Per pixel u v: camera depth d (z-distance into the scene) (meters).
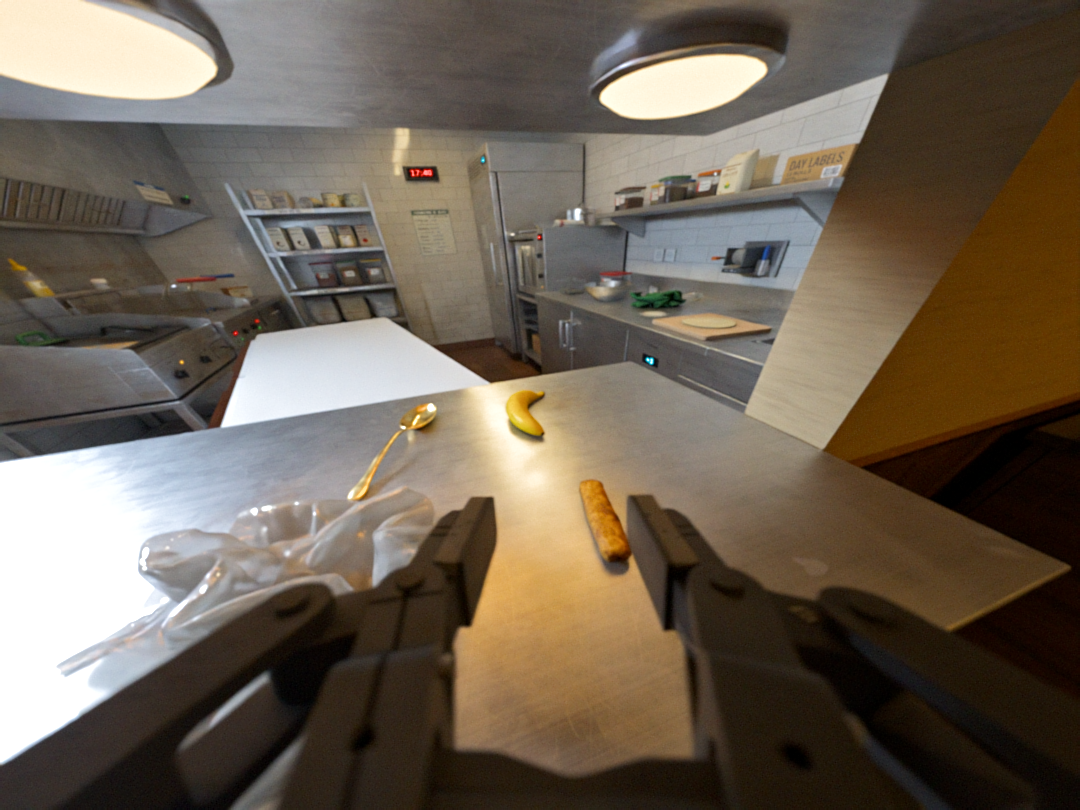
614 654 0.234
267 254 2.480
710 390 1.097
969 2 0.195
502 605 0.270
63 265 1.845
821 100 1.143
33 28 0.146
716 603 0.056
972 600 0.255
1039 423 0.633
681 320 1.293
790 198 1.300
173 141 2.241
